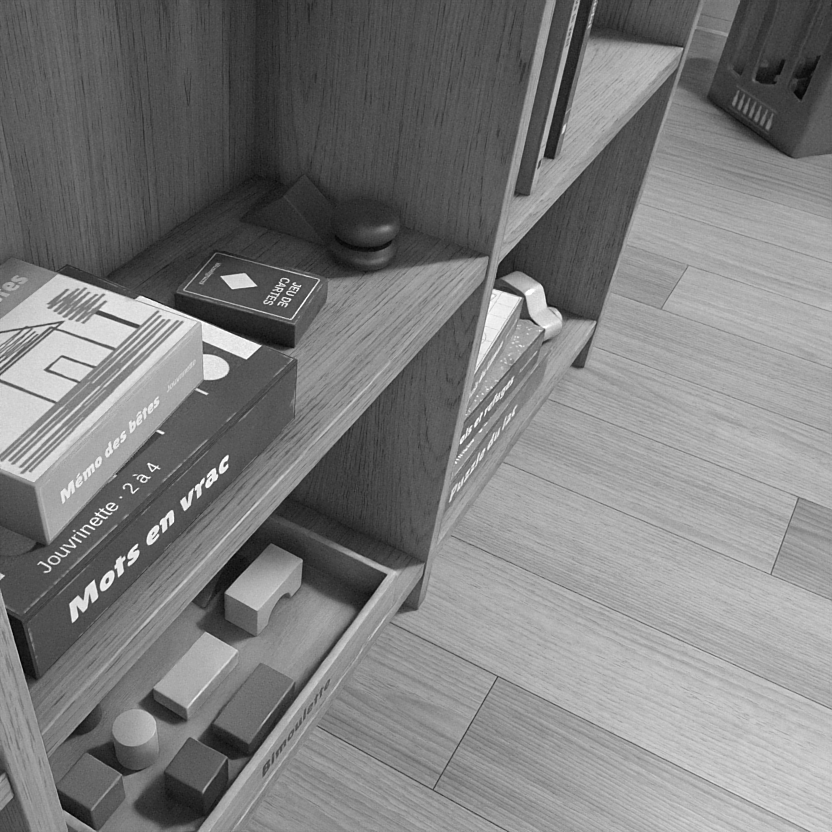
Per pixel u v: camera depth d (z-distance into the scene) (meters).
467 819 0.918
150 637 0.511
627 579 1.136
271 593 0.929
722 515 1.218
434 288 0.727
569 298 1.355
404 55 0.700
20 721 0.426
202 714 0.880
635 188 1.214
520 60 0.660
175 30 0.670
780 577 1.151
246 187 0.817
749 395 1.390
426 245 0.769
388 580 0.942
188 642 0.934
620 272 1.598
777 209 1.775
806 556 1.177
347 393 0.636
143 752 0.820
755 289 1.584
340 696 1.005
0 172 0.585
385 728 0.981
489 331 1.072
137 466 0.508
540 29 0.642
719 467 1.280
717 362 1.440
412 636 1.063
